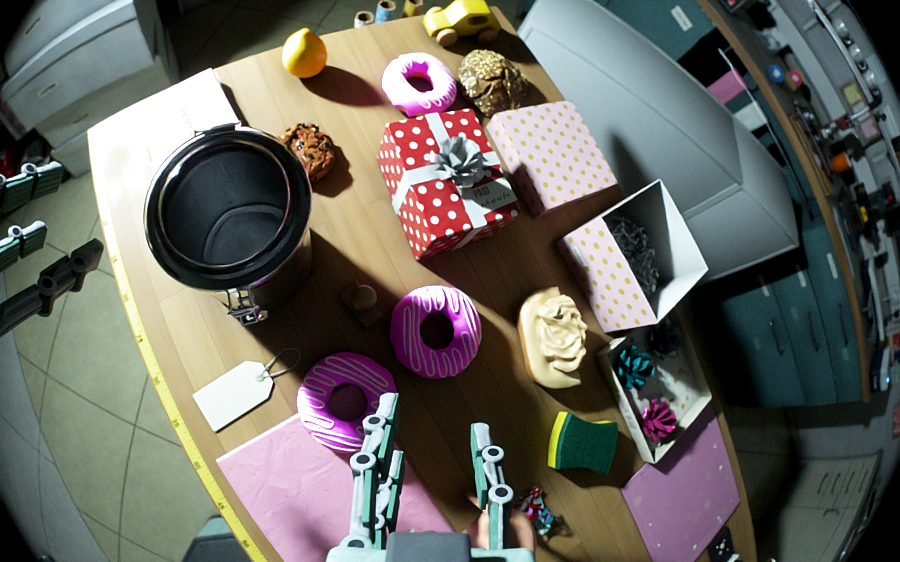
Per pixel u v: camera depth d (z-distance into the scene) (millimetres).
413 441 406
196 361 359
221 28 1386
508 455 432
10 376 825
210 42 1357
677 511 480
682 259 494
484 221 399
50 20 451
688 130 871
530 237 506
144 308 352
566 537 428
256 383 372
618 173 1103
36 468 785
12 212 938
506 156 513
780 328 1316
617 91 862
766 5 1080
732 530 512
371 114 481
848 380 1010
